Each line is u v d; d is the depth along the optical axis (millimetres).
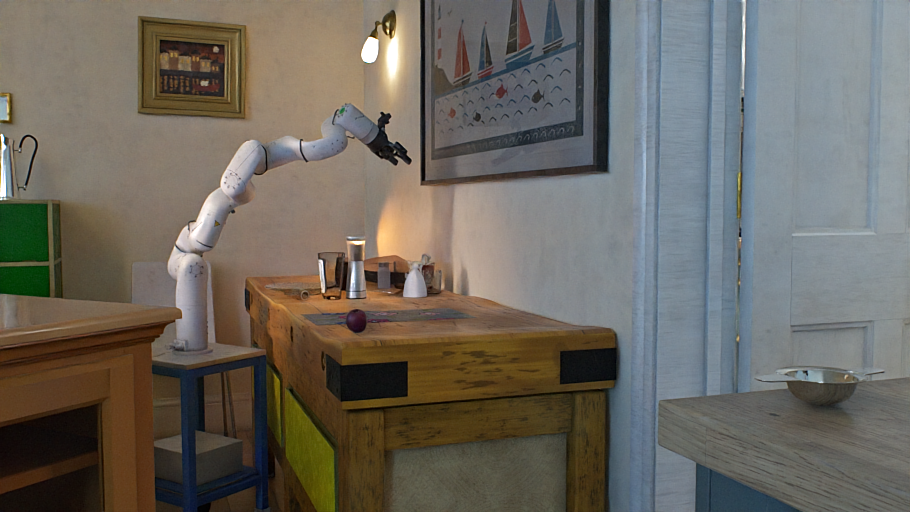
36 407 1113
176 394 3994
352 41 4180
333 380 1796
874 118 1942
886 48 1936
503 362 1855
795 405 704
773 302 1868
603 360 1936
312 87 4127
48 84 3733
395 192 3721
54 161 3759
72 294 3816
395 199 3723
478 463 1907
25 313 1240
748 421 652
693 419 679
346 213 4220
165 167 3919
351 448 1758
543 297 2352
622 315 1962
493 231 2680
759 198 1839
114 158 3842
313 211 4164
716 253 1852
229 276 4045
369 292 2959
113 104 3828
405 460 1847
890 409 689
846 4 1901
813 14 1872
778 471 588
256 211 4071
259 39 4028
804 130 1885
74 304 1356
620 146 1954
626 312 1945
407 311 2392
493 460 1919
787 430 625
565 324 2133
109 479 1224
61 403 1146
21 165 3715
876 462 546
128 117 3852
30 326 1107
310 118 4132
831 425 639
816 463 554
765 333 1865
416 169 3426
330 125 2748
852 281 1941
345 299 2732
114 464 1227
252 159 2663
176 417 3979
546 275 2331
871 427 633
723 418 661
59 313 1240
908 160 1983
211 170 3989
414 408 1821
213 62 3954
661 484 1853
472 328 2060
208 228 2690
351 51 4181
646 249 1839
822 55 1886
